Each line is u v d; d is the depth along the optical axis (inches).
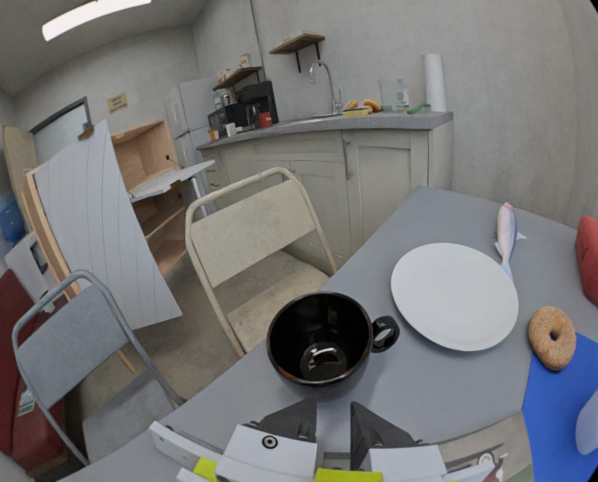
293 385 6.25
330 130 37.51
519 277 9.13
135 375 39.90
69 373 12.74
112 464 4.86
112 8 37.75
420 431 5.60
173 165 59.03
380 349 8.02
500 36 19.11
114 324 17.73
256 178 27.58
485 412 4.92
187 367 41.81
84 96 63.19
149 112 91.66
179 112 80.48
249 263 25.99
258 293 59.01
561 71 10.99
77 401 30.59
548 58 12.37
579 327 4.13
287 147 48.17
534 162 25.15
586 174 12.06
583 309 4.51
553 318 5.14
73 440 21.00
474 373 6.45
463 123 35.30
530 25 11.79
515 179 30.26
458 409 5.61
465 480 2.14
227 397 8.44
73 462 12.70
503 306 7.86
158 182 49.85
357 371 6.10
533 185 26.96
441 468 2.38
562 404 2.52
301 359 9.22
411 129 26.85
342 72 51.27
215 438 6.82
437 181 30.21
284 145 48.60
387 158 32.17
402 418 6.27
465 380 6.41
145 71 82.42
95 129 22.35
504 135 28.89
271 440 3.34
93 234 27.93
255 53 69.53
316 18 46.96
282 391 8.42
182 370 41.18
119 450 5.61
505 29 17.26
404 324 9.80
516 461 2.45
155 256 63.57
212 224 24.63
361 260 14.73
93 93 66.47
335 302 9.00
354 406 5.34
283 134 46.80
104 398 33.33
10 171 28.99
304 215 29.96
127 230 29.97
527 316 7.00
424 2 26.85
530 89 19.60
